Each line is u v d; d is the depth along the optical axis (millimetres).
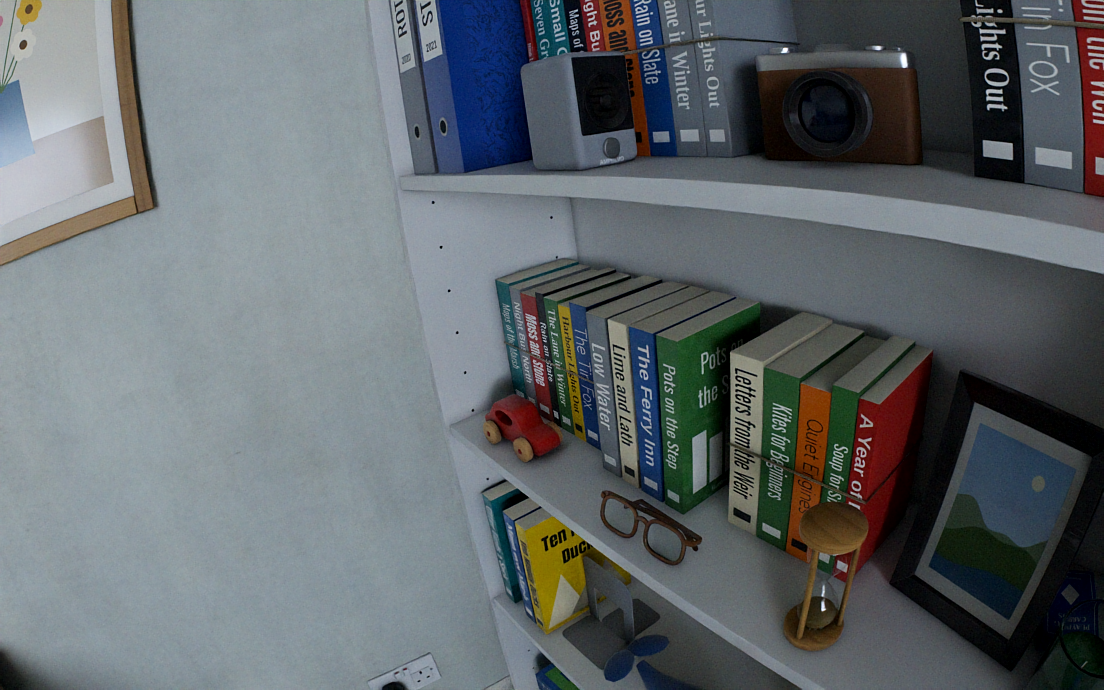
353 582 922
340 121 770
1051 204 210
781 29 475
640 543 592
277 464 814
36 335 573
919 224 242
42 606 598
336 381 846
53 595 611
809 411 469
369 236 832
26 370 569
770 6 462
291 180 750
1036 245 190
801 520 404
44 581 601
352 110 776
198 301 708
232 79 669
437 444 965
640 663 762
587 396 764
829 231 572
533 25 624
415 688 1032
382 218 838
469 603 1073
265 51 685
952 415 402
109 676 672
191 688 766
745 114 464
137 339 665
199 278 703
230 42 654
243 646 818
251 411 779
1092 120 209
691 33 451
